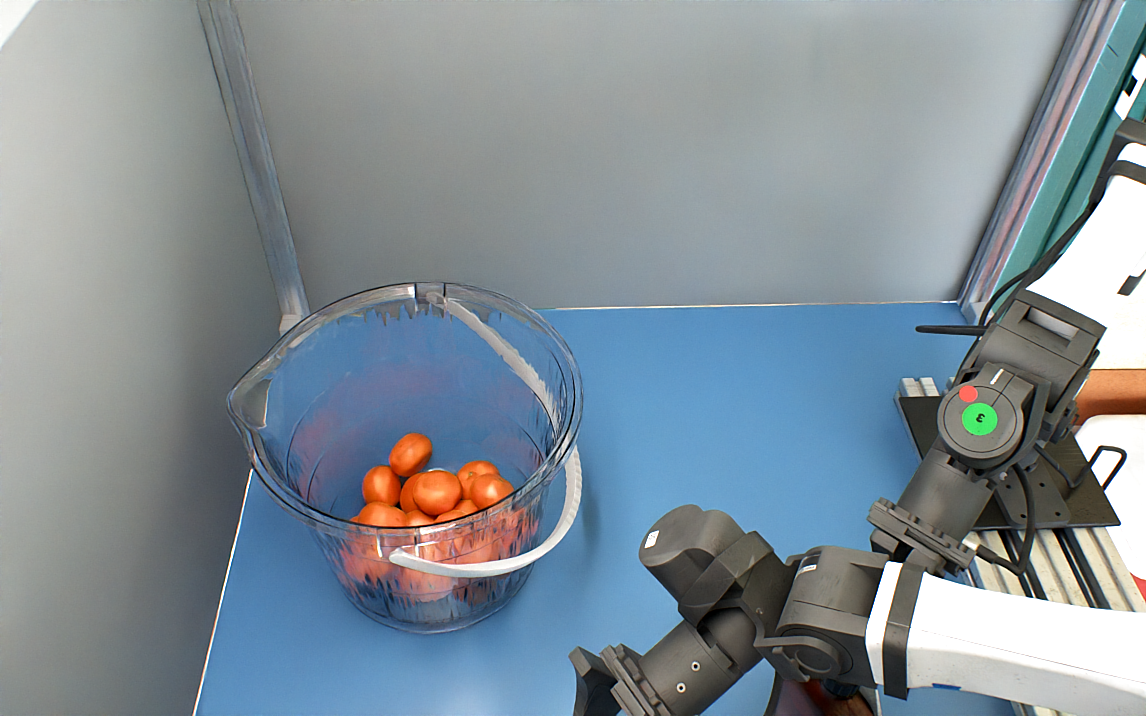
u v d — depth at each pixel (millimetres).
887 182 1220
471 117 1119
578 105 1115
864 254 1306
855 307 1366
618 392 1237
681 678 664
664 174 1192
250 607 1005
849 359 1291
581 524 1090
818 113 1141
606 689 705
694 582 647
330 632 987
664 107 1123
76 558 691
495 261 1278
